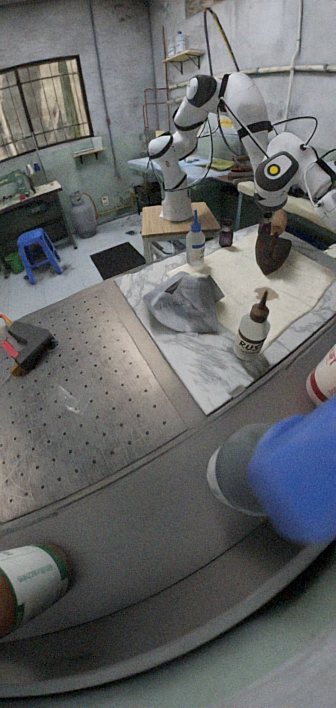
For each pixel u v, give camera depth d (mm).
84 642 62
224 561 117
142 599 108
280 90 1058
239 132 494
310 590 60
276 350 344
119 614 94
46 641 65
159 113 2250
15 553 95
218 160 1525
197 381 319
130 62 1707
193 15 1087
